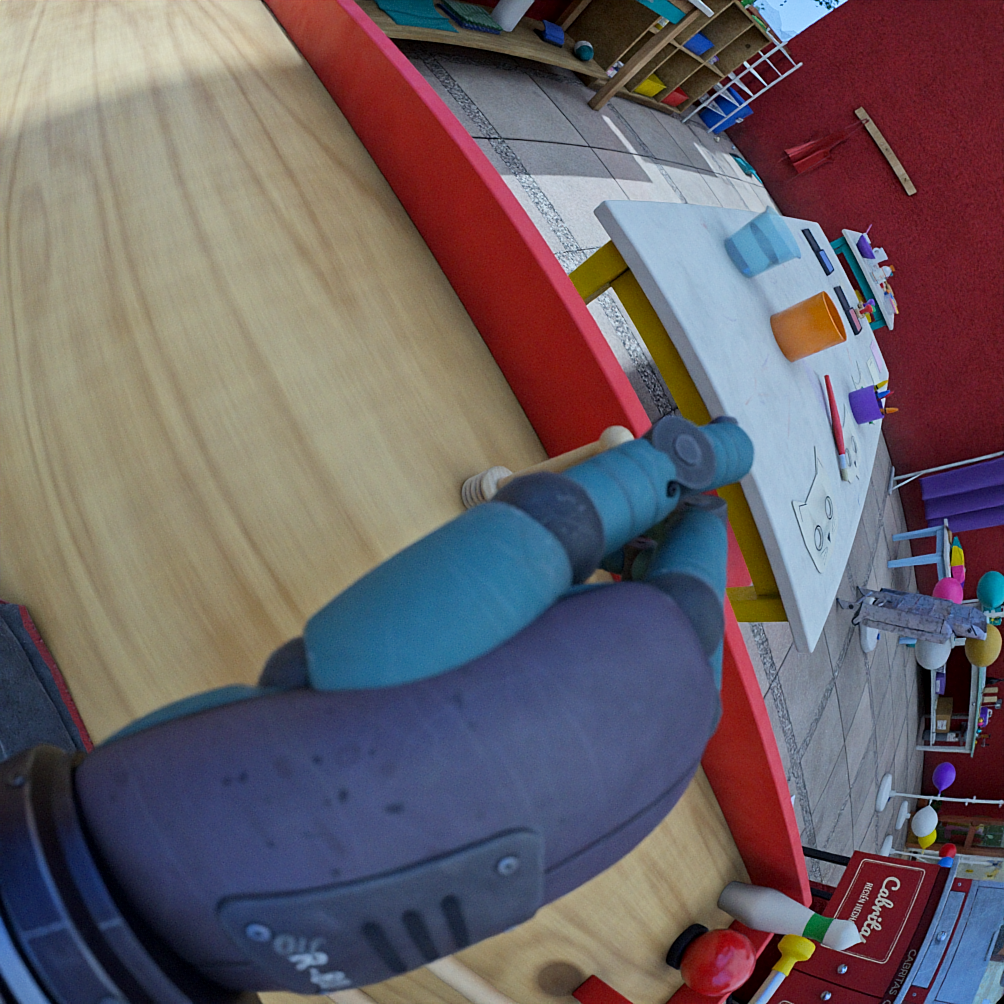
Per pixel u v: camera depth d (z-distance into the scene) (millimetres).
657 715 53
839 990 464
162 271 172
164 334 171
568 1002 197
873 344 1085
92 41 134
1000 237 1461
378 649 50
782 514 455
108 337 156
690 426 90
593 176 1384
